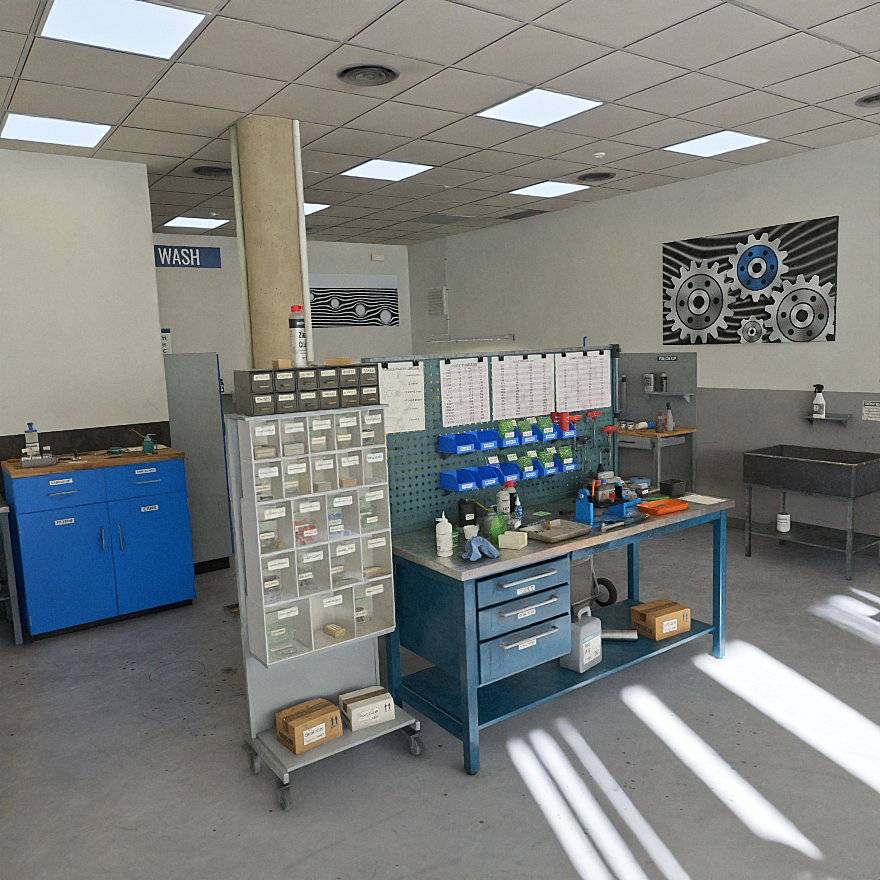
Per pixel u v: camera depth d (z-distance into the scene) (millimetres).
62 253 5215
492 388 3859
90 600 4902
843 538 5611
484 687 3491
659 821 2774
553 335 8474
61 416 5295
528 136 5161
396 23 3254
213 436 6058
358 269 10266
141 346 5573
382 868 2584
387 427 3504
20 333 5105
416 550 3280
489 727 3496
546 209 8130
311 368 3019
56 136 4701
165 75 3755
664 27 3419
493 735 3424
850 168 5675
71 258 5251
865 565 5630
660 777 3049
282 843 2736
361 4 3057
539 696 3382
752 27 3451
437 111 4521
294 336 2975
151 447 5162
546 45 3565
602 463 4401
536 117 4707
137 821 2899
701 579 5462
